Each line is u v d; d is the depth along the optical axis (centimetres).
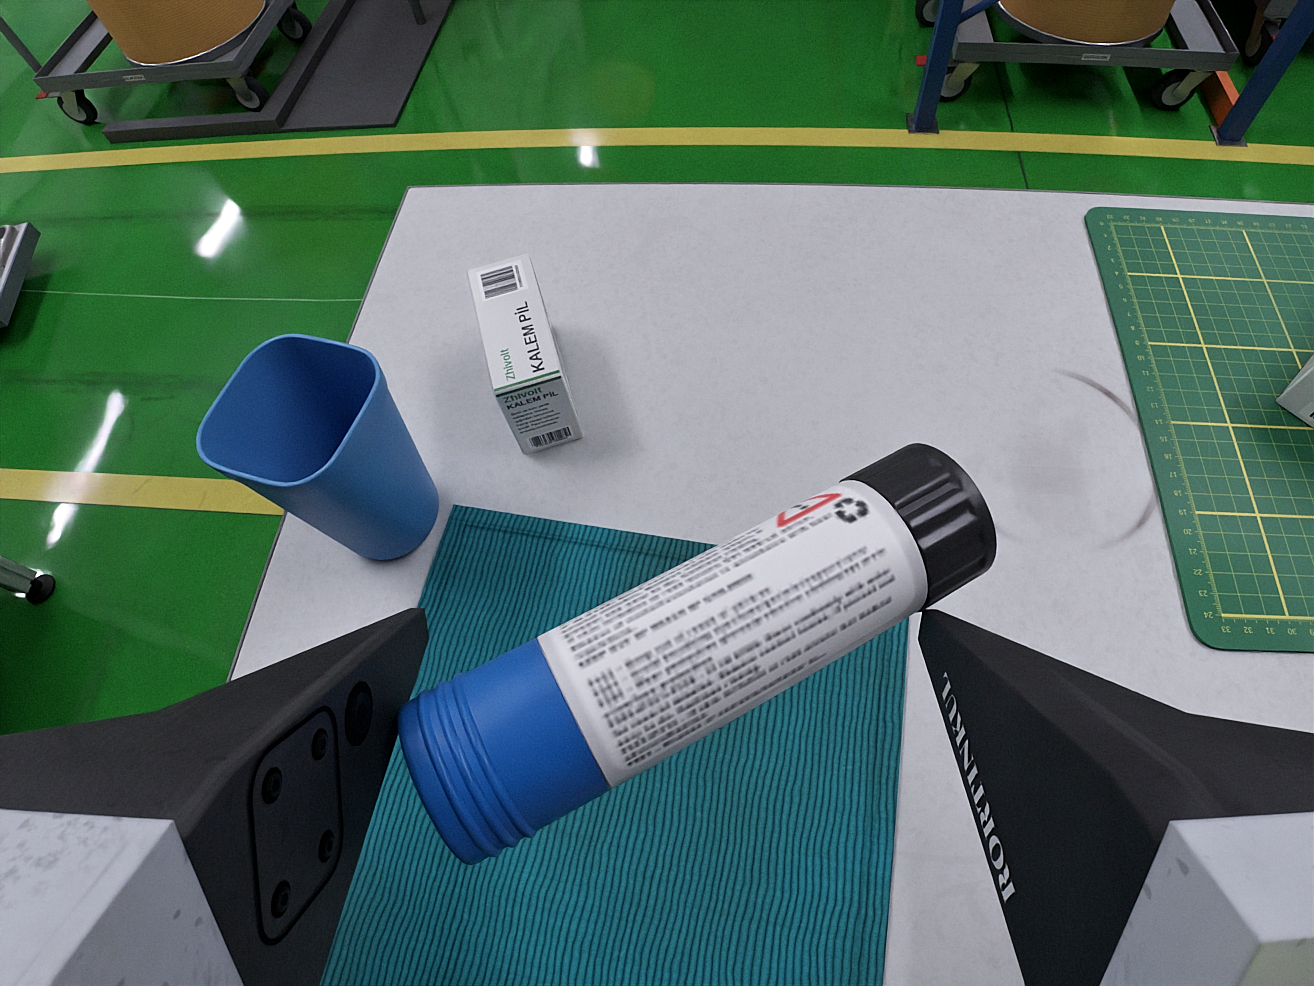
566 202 45.0
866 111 166.9
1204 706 28.5
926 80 151.7
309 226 161.0
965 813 27.3
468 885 27.1
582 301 40.9
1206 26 153.3
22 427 139.4
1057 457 34.3
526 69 184.1
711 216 43.5
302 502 26.4
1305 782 6.3
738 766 28.6
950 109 165.7
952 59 159.2
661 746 10.0
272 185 169.4
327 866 8.2
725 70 178.0
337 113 179.4
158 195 171.6
